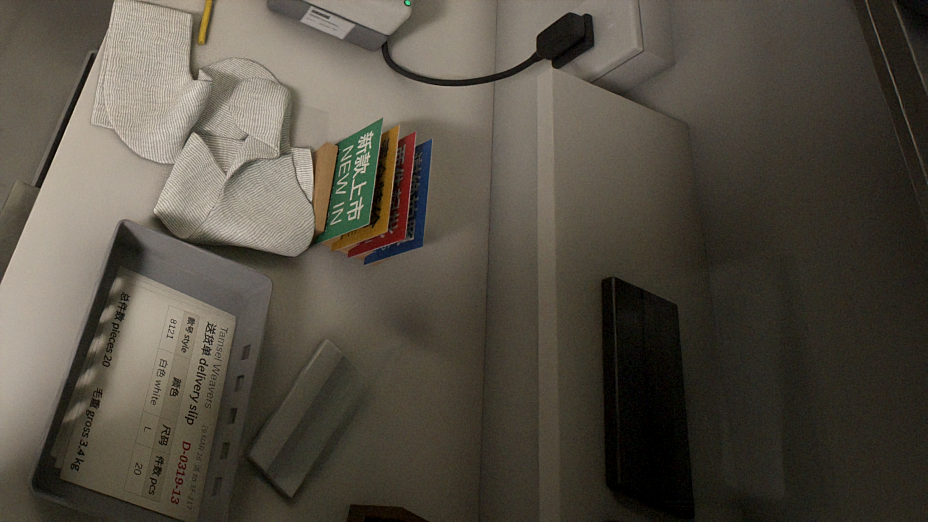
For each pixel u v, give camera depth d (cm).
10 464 49.7
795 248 40.2
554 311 40.9
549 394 38.9
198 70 69.4
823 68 42.7
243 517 51.5
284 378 57.0
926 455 31.4
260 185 64.0
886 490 32.3
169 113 64.0
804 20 45.1
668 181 47.6
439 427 58.0
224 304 58.4
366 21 71.5
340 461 55.0
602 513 35.8
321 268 62.4
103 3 189.5
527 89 71.5
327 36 75.4
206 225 60.2
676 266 44.4
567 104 48.9
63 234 58.4
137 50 68.1
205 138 65.1
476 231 68.0
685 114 51.3
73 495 49.4
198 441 52.7
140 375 54.0
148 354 54.9
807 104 42.8
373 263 63.4
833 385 35.8
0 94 169.5
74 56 179.4
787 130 43.4
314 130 69.2
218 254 60.8
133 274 57.7
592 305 41.6
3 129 165.4
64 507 45.4
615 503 36.2
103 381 53.2
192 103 63.1
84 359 53.8
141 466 51.0
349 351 59.3
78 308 55.9
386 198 58.4
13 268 56.2
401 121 72.3
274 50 72.9
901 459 32.2
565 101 49.0
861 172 38.4
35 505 48.9
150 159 63.3
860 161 38.7
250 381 51.9
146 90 66.2
